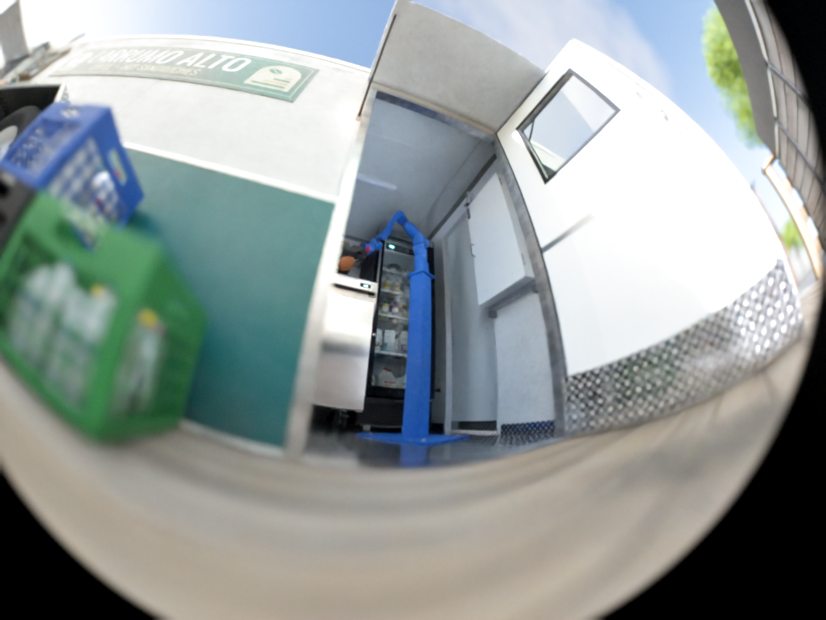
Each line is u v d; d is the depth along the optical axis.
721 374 0.195
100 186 0.413
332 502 0.232
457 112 1.747
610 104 0.805
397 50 1.417
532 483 0.262
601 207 0.803
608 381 0.552
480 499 0.239
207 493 0.154
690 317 0.367
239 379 0.503
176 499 0.111
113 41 1.207
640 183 0.646
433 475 0.406
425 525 0.173
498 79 1.462
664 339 0.428
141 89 0.945
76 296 0.245
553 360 0.838
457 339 1.976
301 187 0.898
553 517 0.128
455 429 1.544
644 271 0.572
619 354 0.560
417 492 0.298
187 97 1.006
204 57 1.273
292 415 0.494
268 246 0.732
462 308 2.054
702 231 0.386
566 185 1.008
